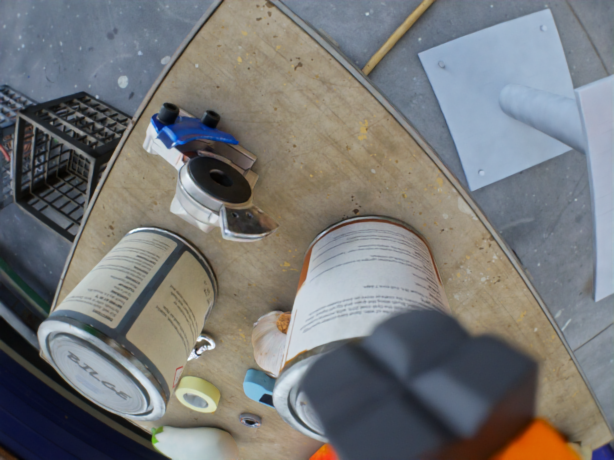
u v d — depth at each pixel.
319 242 0.242
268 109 0.213
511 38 0.736
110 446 0.919
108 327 0.172
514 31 0.724
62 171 1.042
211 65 0.200
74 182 1.114
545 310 0.272
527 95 0.679
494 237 0.241
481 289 0.269
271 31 0.187
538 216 1.006
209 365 0.357
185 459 0.387
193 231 0.267
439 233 0.246
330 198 0.241
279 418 0.402
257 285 0.288
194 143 0.196
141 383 0.177
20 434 0.680
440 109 0.883
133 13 0.795
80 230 0.278
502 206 1.006
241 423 0.409
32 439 0.700
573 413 0.373
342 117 0.212
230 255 0.275
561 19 0.683
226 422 0.427
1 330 1.027
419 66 0.830
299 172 0.234
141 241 0.245
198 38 0.191
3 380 0.783
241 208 0.174
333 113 0.211
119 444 0.962
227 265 0.280
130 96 0.934
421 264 0.201
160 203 0.257
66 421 0.865
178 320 0.221
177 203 0.179
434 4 0.735
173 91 0.210
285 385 0.157
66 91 0.929
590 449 0.331
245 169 0.229
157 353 0.191
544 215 1.001
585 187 0.928
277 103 0.211
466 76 0.814
